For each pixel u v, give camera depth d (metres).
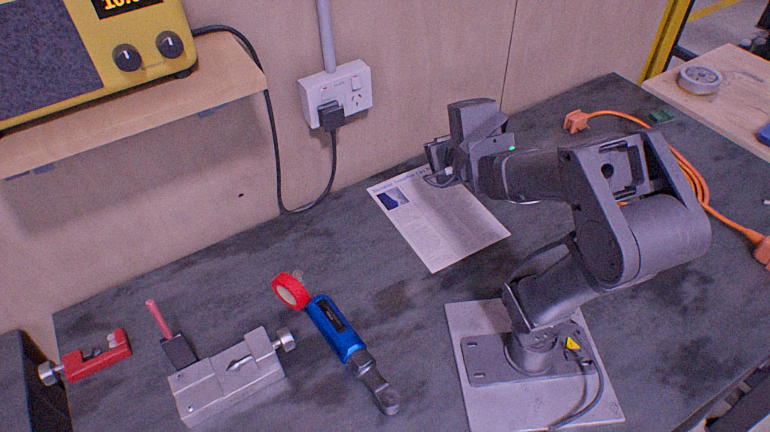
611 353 0.778
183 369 0.745
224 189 0.905
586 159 0.443
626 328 0.806
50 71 0.534
